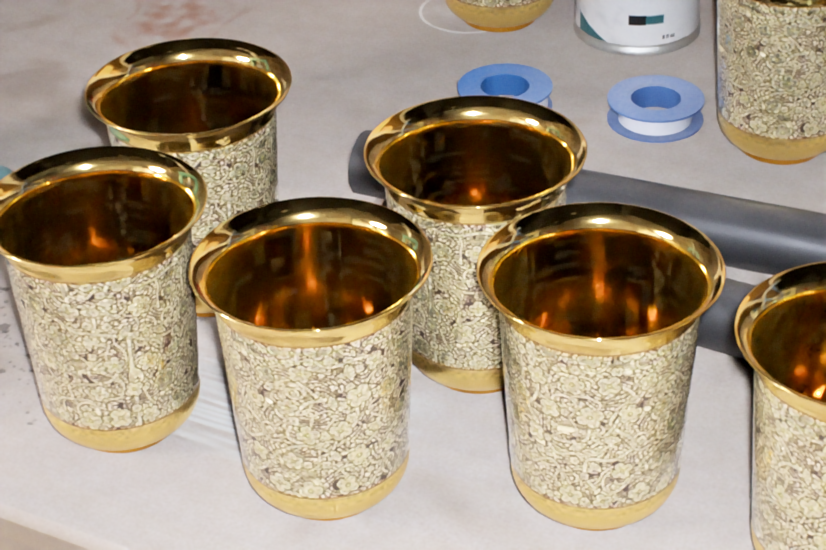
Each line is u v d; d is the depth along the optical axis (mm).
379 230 713
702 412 780
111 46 1088
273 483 711
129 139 788
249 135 792
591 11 1054
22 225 750
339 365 669
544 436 685
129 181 763
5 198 739
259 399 686
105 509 742
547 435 684
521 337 666
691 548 710
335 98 1024
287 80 807
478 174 800
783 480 645
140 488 752
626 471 687
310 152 975
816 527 646
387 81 1038
